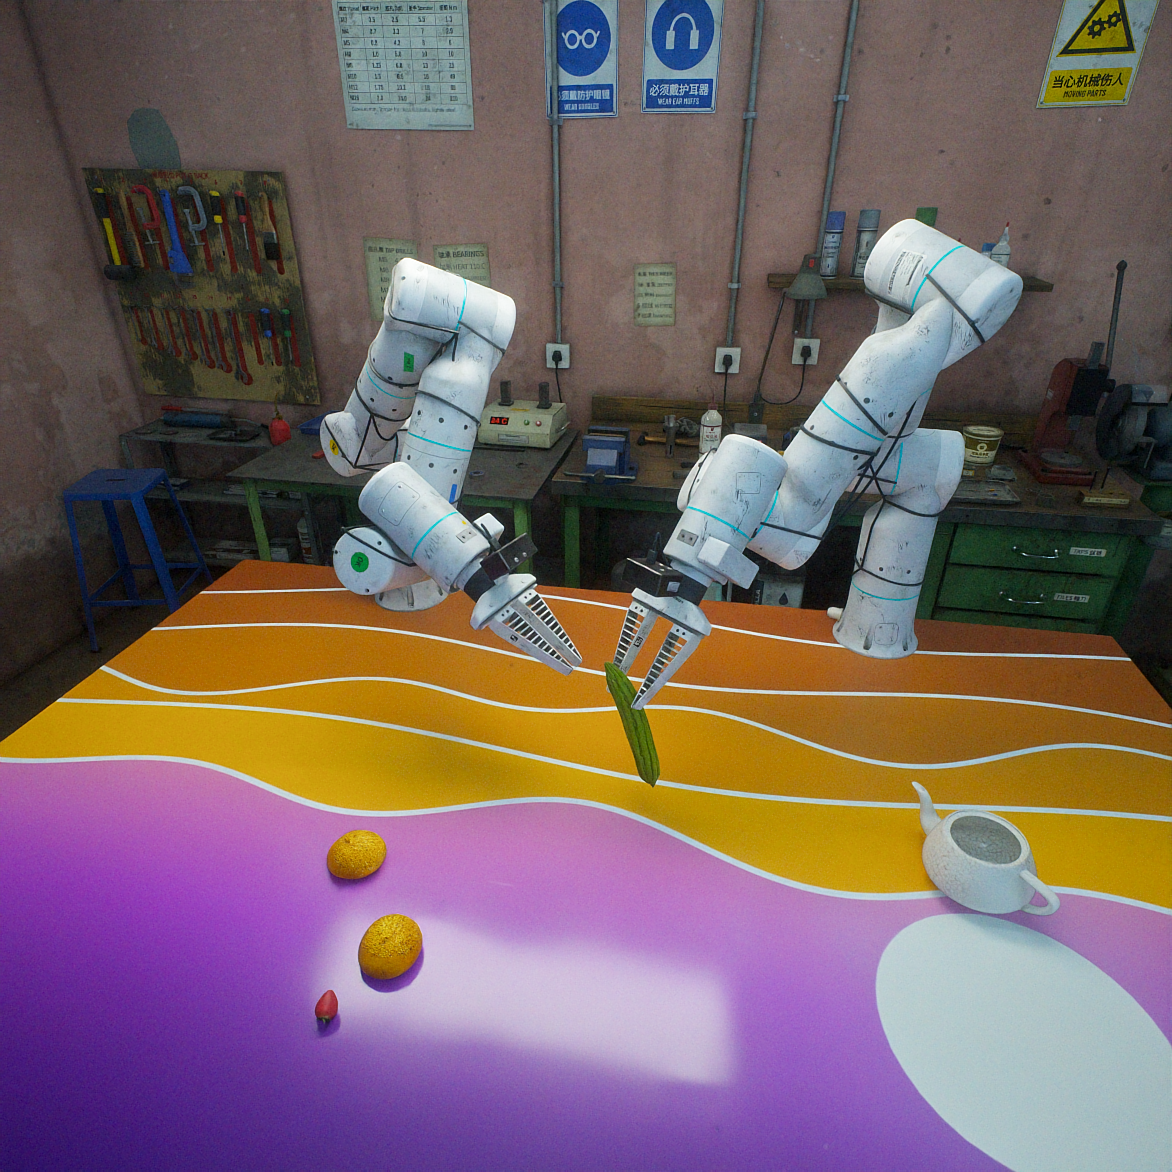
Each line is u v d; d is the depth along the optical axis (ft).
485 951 2.975
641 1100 2.506
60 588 10.029
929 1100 2.516
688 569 3.381
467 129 8.577
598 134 8.363
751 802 3.681
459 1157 2.365
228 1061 2.620
